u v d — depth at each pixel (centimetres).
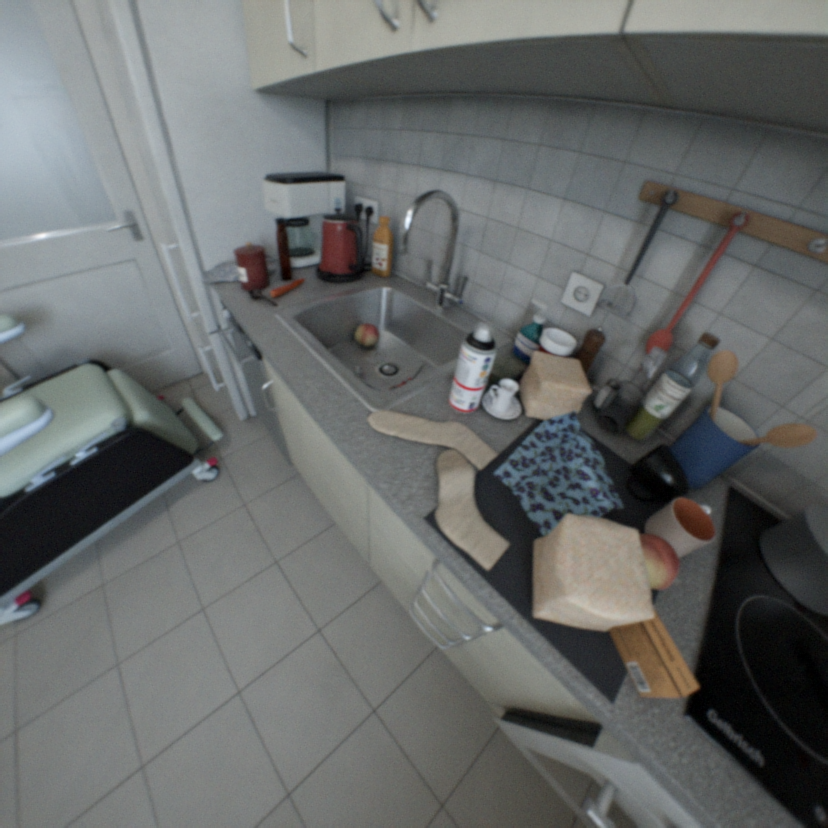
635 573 31.8
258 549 119.7
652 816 29.6
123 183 111.4
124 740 68.2
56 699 70.9
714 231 44.5
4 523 69.2
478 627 56.2
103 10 62.5
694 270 49.3
